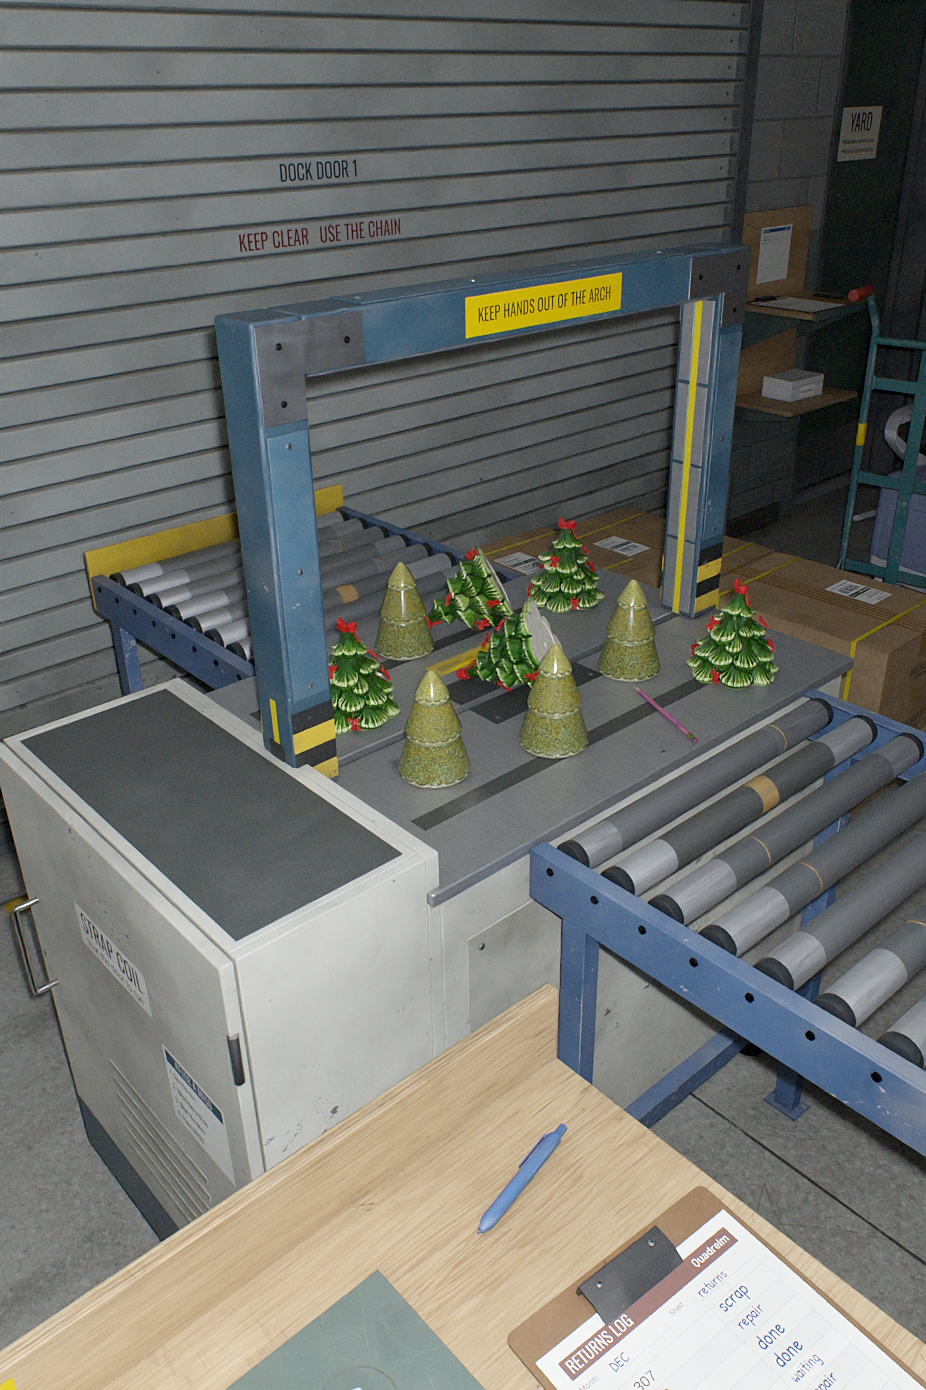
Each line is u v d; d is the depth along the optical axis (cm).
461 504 361.5
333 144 287.8
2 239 243.1
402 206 308.0
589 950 143.3
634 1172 101.9
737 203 397.8
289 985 124.7
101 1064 170.6
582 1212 98.3
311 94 279.1
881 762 159.8
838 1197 197.5
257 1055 125.1
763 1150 206.5
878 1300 180.6
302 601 142.1
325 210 292.7
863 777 156.7
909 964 124.3
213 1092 132.4
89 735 159.8
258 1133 130.2
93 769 151.7
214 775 149.8
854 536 487.2
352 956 130.1
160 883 129.7
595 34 332.4
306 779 148.9
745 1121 212.4
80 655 289.5
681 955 128.5
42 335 255.7
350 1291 91.9
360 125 291.0
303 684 146.9
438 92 303.3
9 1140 211.6
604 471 403.0
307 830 138.2
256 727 171.5
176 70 255.4
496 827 147.0
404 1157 102.1
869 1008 119.5
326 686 149.7
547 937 156.0
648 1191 100.1
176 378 281.1
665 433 418.8
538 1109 108.4
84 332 261.8
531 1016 108.4
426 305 139.4
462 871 138.8
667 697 177.5
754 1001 121.8
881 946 125.8
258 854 134.0
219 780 148.7
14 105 235.8
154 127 257.3
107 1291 83.0
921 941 126.5
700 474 191.5
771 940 207.2
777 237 431.8
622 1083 186.7
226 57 261.9
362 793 154.7
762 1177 201.4
